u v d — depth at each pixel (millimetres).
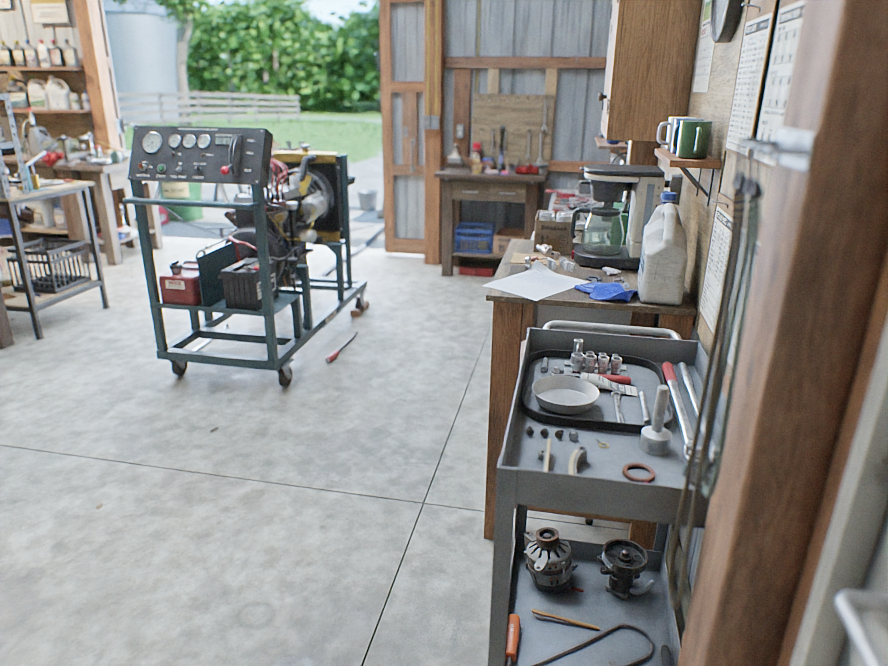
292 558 2115
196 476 2554
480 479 2557
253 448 2758
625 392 1505
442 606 1926
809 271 715
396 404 3157
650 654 1616
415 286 5037
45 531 2224
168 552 2134
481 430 2925
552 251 2303
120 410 3065
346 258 4267
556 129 5226
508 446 1245
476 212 5600
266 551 2146
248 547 2163
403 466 2640
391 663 1731
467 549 2167
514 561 1942
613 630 1694
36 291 4078
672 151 1820
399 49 5329
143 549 2146
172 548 2153
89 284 4300
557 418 1355
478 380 3426
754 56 1357
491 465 2108
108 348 3787
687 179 2115
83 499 2401
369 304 4607
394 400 3197
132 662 1721
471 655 1759
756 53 1343
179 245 6256
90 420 2970
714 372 853
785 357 754
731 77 1607
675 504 1046
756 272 846
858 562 740
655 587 1845
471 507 2385
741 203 779
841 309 722
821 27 679
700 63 2035
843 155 668
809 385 760
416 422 2989
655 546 1885
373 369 3546
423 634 1825
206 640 1795
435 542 2199
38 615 1869
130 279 5143
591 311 2668
